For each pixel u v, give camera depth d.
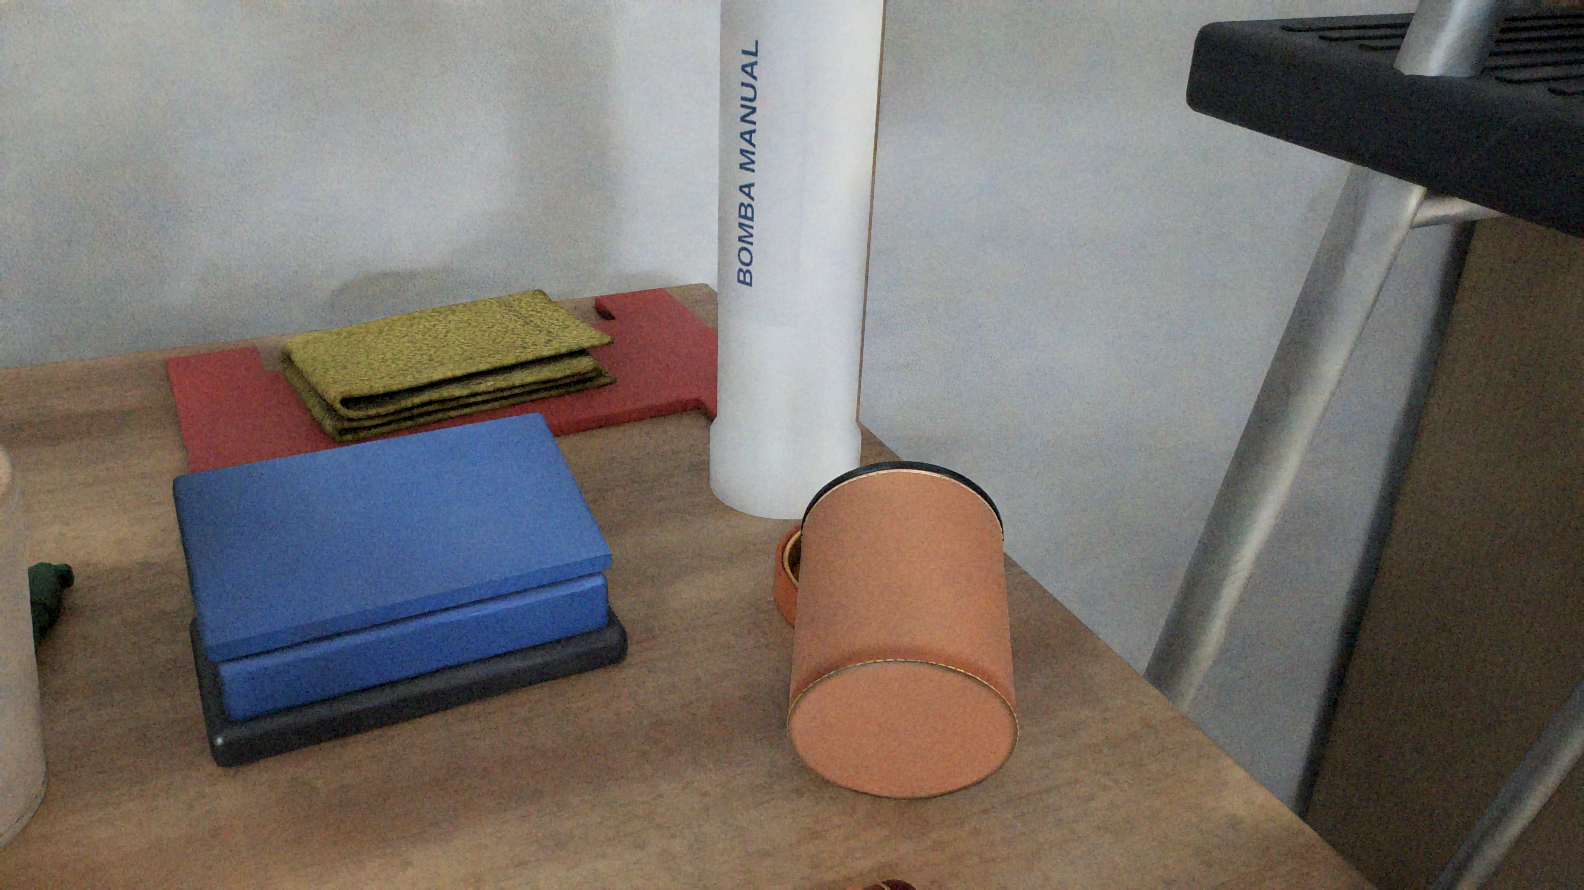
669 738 0.336
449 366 0.483
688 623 0.382
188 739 0.329
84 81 0.520
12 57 0.507
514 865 0.295
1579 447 0.845
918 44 0.672
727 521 0.436
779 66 0.373
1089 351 0.817
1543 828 0.916
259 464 0.354
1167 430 0.878
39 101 0.517
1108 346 0.822
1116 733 0.344
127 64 0.524
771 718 0.345
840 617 0.299
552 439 0.380
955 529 0.317
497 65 0.586
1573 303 0.833
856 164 0.394
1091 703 0.356
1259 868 0.303
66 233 0.541
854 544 0.314
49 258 0.543
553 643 0.352
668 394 0.511
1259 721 1.078
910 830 0.310
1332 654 1.081
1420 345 0.955
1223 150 0.792
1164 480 0.899
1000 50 0.695
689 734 0.338
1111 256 0.791
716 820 0.310
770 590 0.400
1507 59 0.369
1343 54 0.377
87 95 0.523
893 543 0.310
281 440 0.464
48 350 0.558
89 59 0.518
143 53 0.525
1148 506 0.903
